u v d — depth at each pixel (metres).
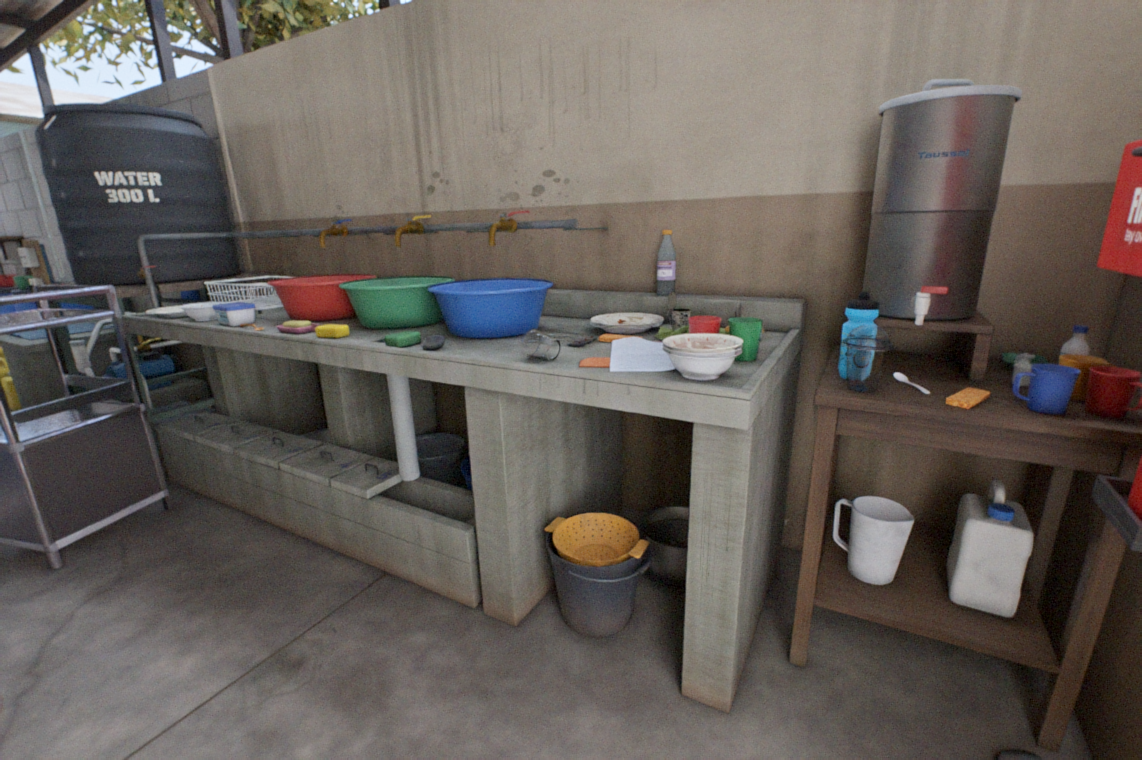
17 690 1.357
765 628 1.518
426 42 2.086
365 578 1.784
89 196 2.306
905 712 1.242
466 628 1.549
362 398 2.169
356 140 2.402
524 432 1.465
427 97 2.151
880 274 1.314
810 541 1.282
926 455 1.598
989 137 1.137
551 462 1.617
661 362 1.277
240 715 1.279
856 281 1.571
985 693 1.283
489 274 2.229
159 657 1.461
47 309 2.103
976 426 1.060
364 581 1.769
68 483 1.890
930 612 1.255
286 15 7.009
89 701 1.322
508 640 1.500
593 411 1.829
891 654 1.411
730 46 1.572
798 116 1.533
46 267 2.911
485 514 1.486
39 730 1.243
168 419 2.626
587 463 1.837
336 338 1.674
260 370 2.669
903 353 1.514
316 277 2.255
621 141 1.808
